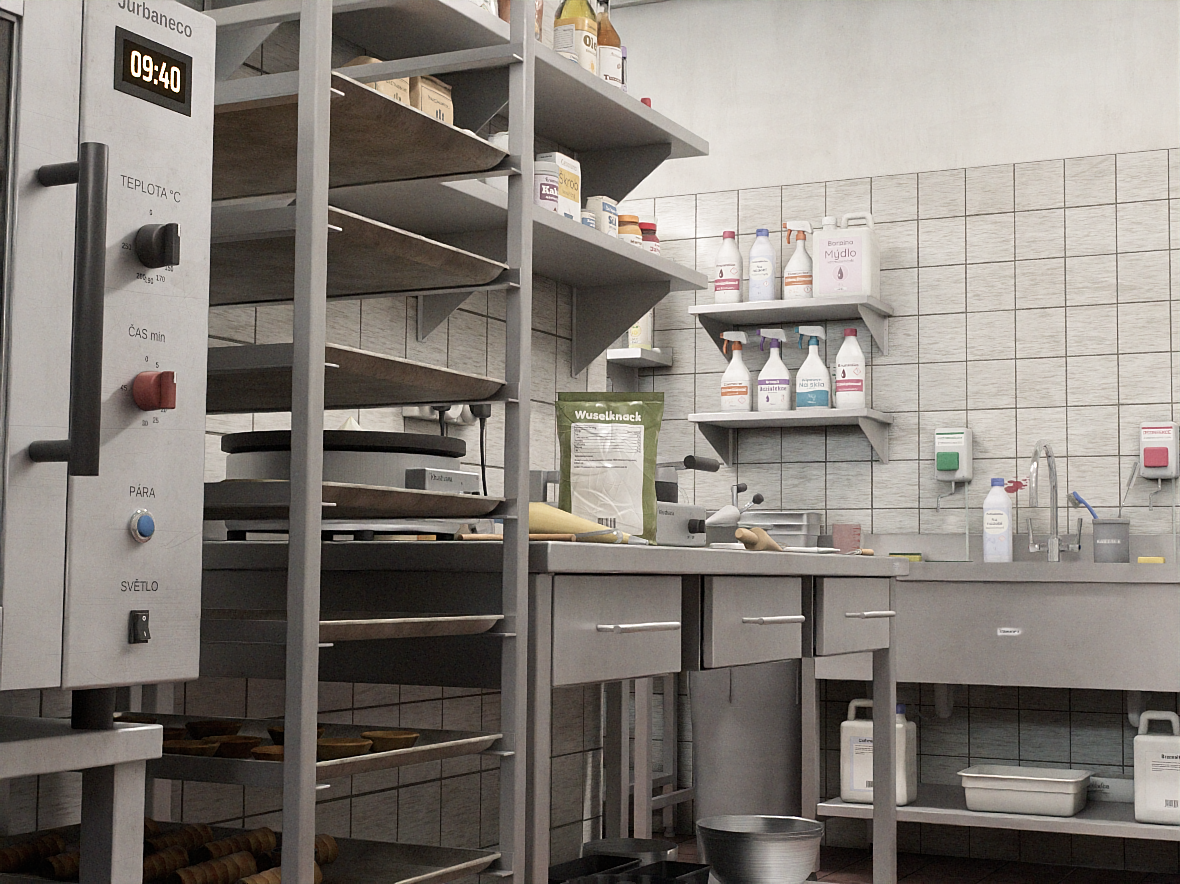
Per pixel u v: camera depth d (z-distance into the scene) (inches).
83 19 56.48
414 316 127.32
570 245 131.71
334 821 116.71
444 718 129.73
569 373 149.58
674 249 227.90
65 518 55.02
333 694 116.97
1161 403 199.35
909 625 182.90
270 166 83.40
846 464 215.43
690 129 228.36
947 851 206.51
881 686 141.21
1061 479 203.68
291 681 67.18
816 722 187.81
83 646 55.60
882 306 210.19
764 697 194.98
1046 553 203.22
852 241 209.15
